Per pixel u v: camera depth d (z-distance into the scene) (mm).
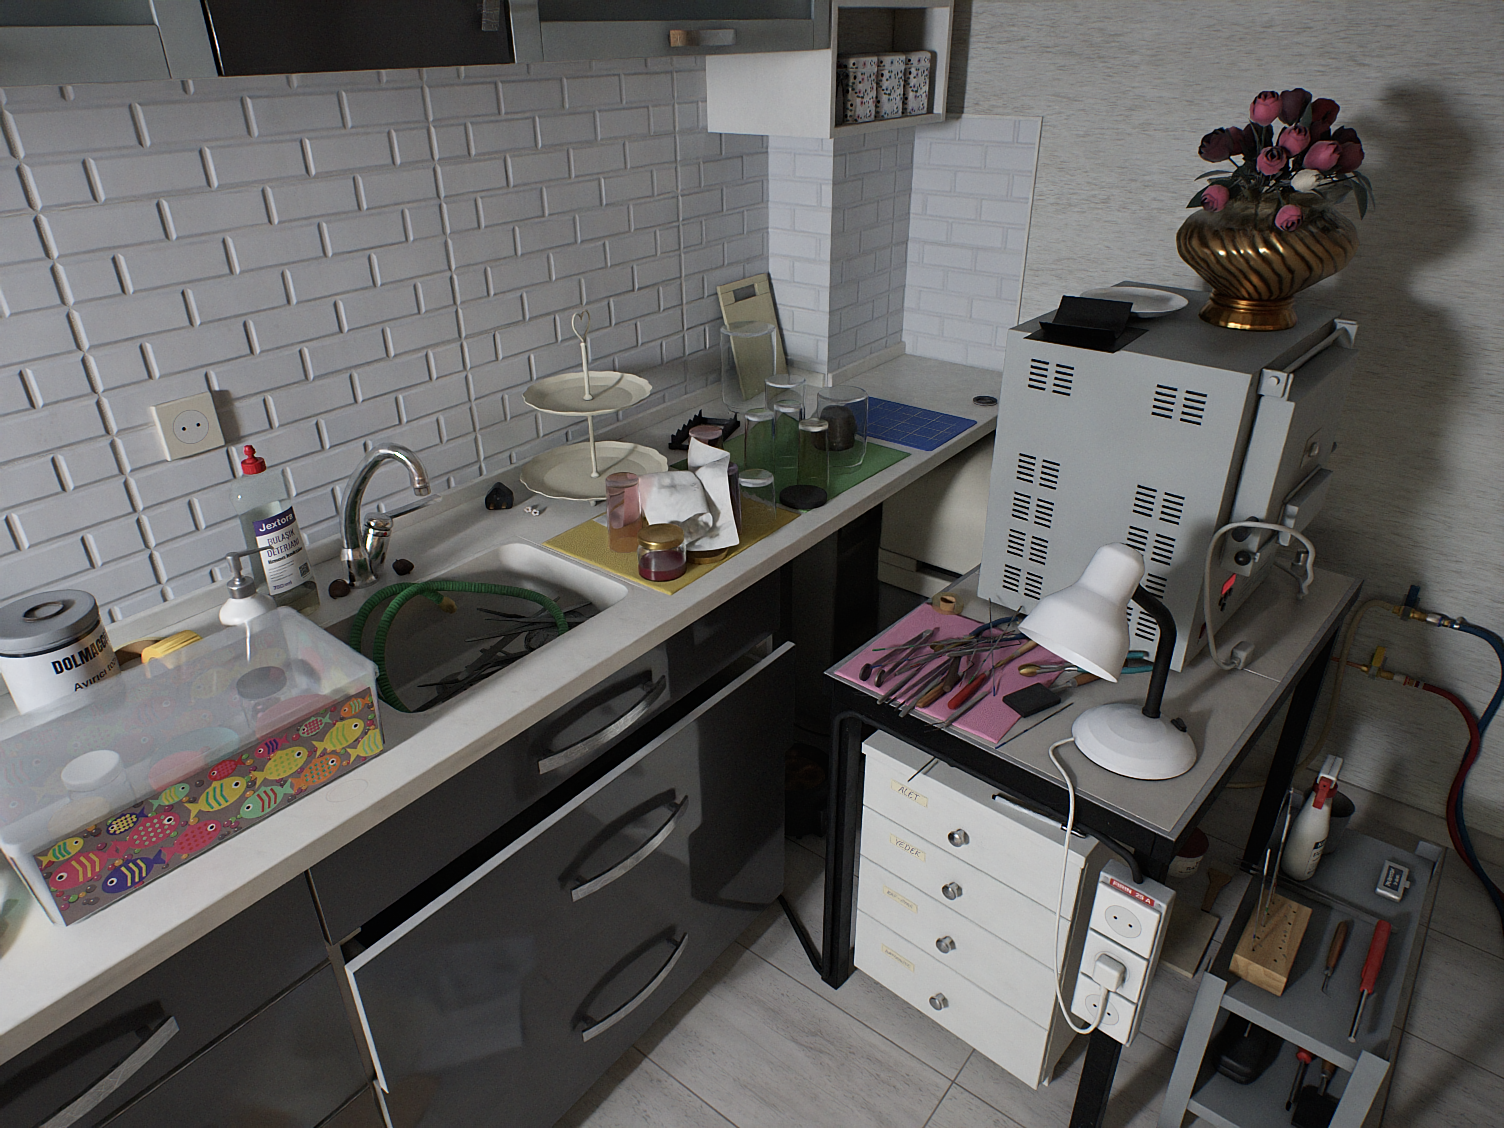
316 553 1657
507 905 1355
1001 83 2257
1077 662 1339
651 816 1571
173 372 1413
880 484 1918
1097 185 2211
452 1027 1339
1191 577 1511
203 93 1340
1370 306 1973
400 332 1678
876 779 1713
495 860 1323
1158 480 1491
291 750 1116
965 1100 1756
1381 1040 1440
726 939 1944
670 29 1542
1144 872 1341
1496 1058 1810
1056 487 1613
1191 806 1333
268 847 1086
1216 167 2050
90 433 1352
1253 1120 1603
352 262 1575
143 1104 1038
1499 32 1703
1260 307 1519
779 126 2001
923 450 2068
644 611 1514
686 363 2279
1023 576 1719
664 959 1776
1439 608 2103
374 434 1696
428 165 1630
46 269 1258
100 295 1313
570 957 1545
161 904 1017
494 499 1834
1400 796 2305
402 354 1694
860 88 1998
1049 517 1642
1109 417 1507
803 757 2395
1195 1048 1583
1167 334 1526
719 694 1645
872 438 2133
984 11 2221
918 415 2248
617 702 1474
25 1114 940
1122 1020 1405
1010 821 1526
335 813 1131
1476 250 1835
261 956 1101
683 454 2070
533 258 1852
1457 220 1836
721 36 1580
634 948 1685
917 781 1636
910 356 2657
